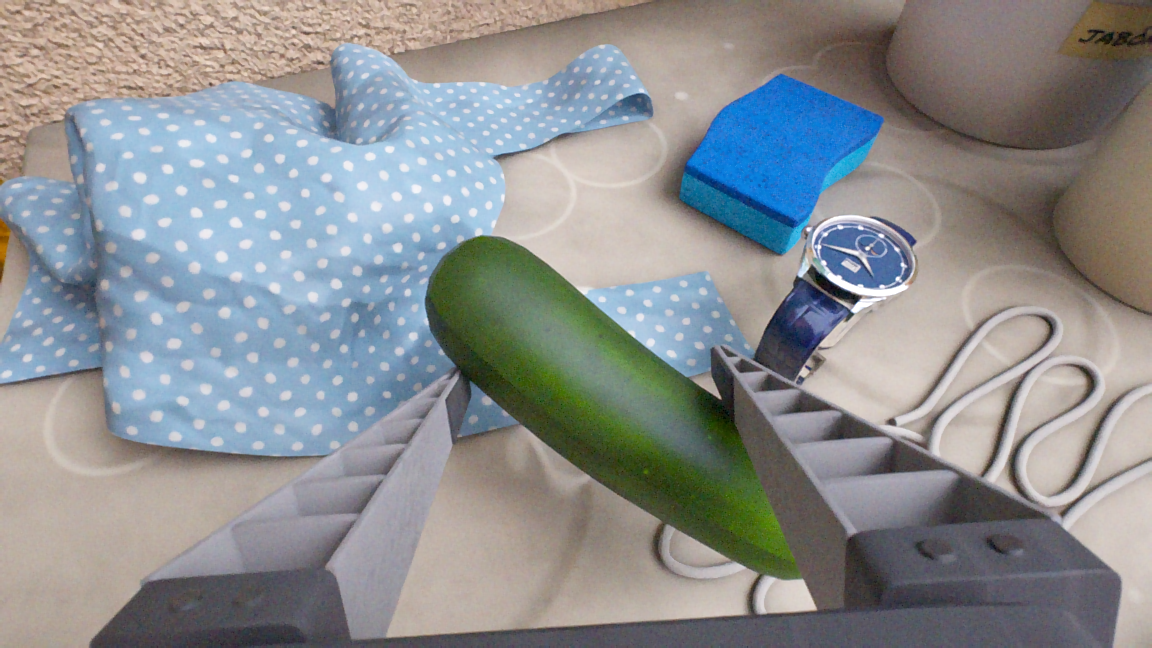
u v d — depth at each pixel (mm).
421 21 422
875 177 358
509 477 258
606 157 368
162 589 103
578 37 437
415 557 240
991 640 75
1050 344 290
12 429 270
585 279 317
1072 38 316
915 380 284
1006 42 332
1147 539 244
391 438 168
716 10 457
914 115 390
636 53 427
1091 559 90
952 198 349
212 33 383
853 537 100
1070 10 307
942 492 116
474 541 244
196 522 248
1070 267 321
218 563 119
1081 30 312
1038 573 89
